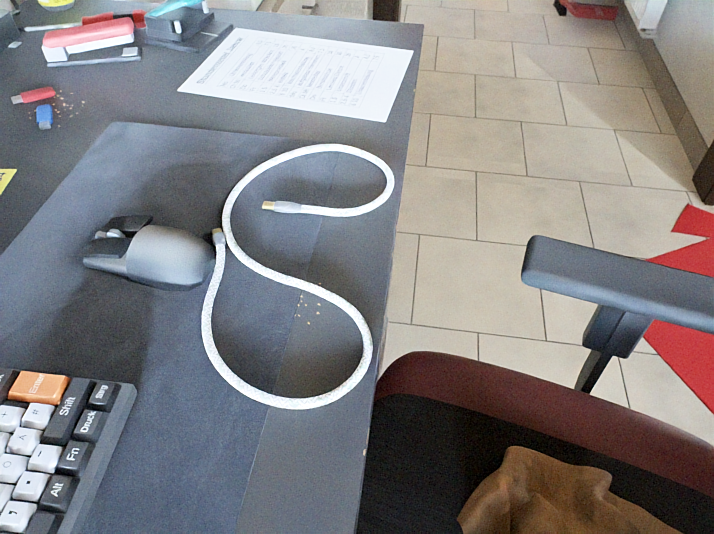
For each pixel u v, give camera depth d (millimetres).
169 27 824
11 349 462
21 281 515
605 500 633
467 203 1752
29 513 348
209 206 592
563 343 1384
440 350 1362
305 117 723
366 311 500
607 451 682
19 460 366
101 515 372
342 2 1476
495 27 2663
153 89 765
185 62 821
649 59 2375
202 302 500
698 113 1920
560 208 1742
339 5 1483
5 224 572
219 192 609
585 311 1455
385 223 583
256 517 375
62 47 789
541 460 656
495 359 1346
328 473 397
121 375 447
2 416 385
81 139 679
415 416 714
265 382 444
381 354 1145
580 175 1862
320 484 391
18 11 891
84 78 783
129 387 423
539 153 1947
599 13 2630
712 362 1345
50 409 395
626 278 634
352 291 516
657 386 1302
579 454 682
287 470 398
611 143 1996
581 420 696
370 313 499
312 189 615
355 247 557
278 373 451
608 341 692
